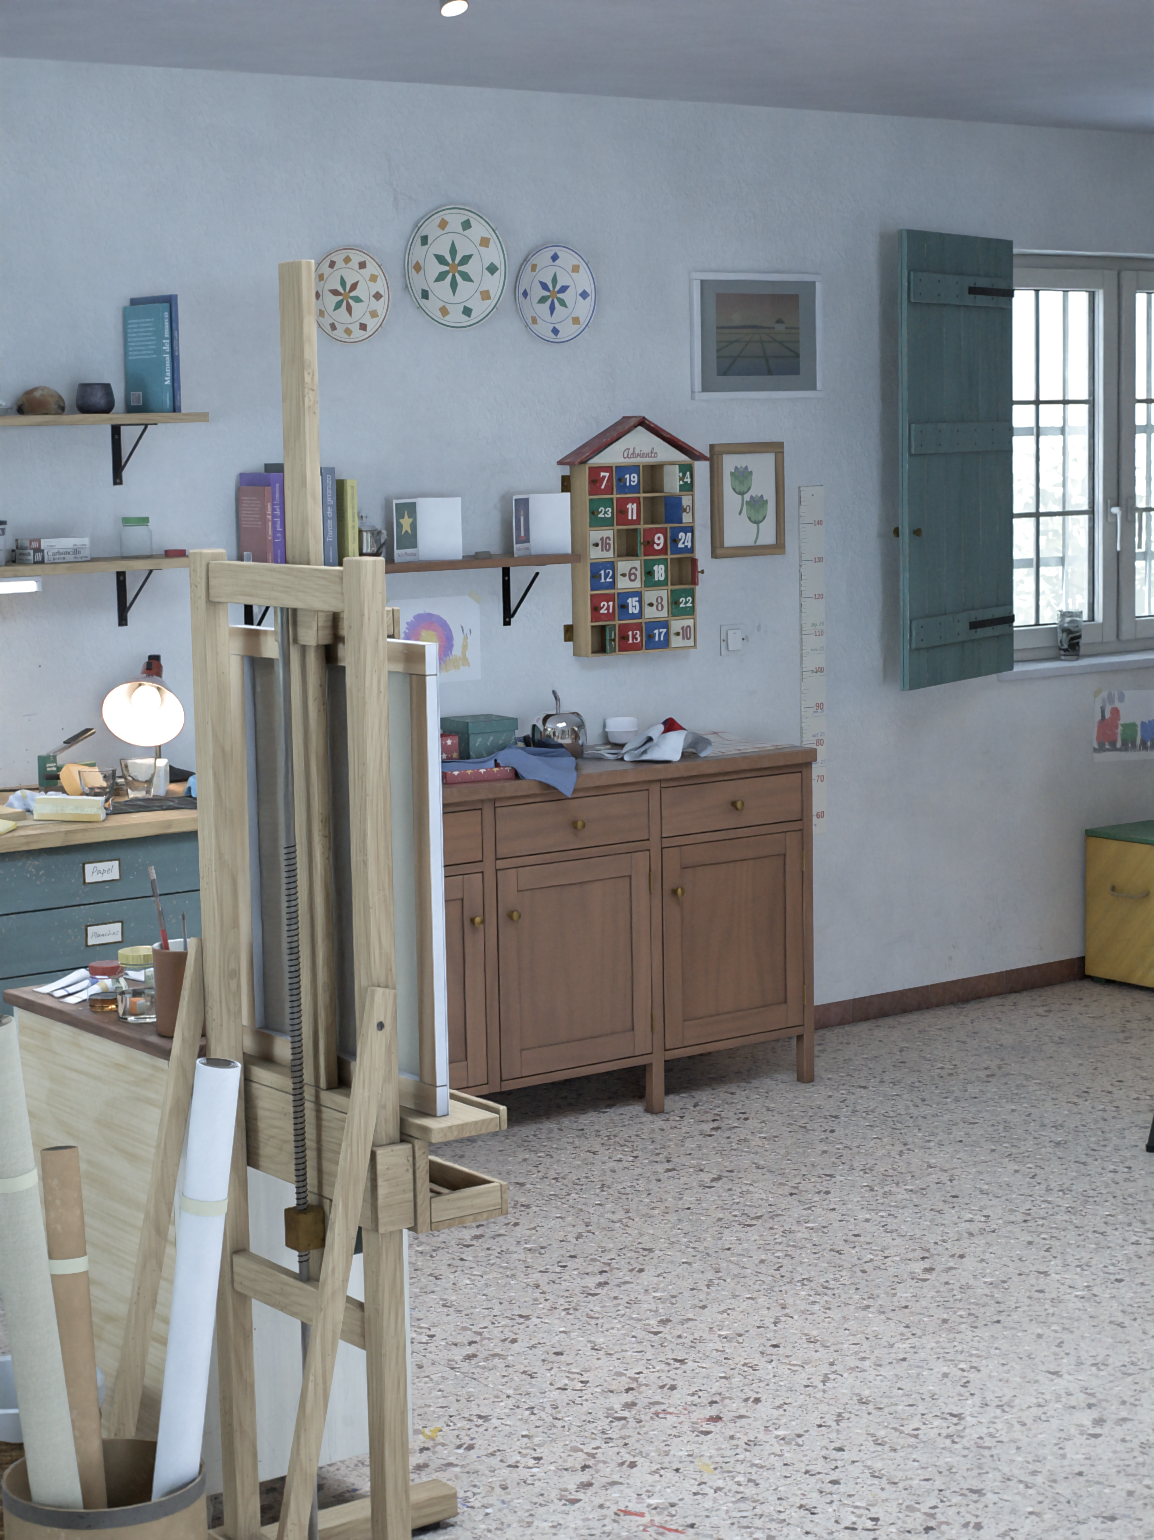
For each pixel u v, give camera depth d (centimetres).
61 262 625.0
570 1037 672.6
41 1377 335.2
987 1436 467.0
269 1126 391.3
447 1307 541.4
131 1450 360.8
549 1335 523.6
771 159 743.7
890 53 635.1
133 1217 422.8
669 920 686.6
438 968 360.7
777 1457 459.6
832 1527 429.9
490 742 680.8
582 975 673.1
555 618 715.0
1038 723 822.6
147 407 627.2
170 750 652.5
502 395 699.1
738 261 740.1
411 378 682.8
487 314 691.8
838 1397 487.3
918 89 706.5
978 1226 588.7
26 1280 332.3
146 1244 392.8
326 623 369.5
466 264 688.5
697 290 729.6
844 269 762.3
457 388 691.0
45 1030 441.5
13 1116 328.3
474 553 698.4
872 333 770.4
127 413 635.0
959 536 770.7
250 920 397.2
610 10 561.1
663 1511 437.6
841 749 777.2
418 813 359.8
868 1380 495.7
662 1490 446.3
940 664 765.0
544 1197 617.3
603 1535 428.5
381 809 356.7
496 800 652.6
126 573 641.6
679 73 666.1
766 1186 622.8
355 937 360.4
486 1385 496.9
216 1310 399.9
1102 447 850.8
